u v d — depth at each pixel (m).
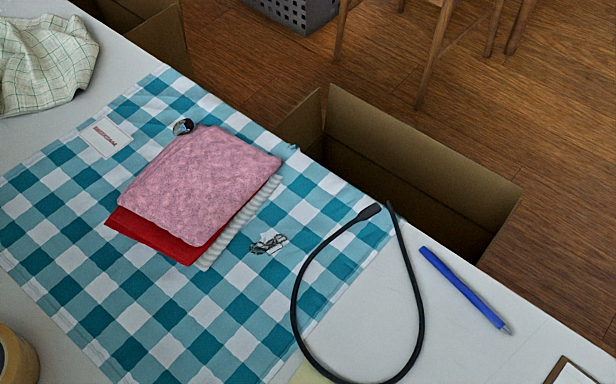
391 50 1.957
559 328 0.576
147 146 0.733
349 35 2.010
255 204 0.666
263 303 0.596
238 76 1.887
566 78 1.859
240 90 1.846
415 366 0.554
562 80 1.853
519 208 1.545
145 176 0.677
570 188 1.584
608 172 1.617
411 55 1.940
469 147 1.682
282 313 0.589
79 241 0.647
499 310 0.589
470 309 0.590
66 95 0.793
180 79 0.809
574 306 1.368
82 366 0.559
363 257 0.628
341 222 0.657
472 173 1.058
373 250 0.634
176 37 1.430
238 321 0.584
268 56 1.947
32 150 0.733
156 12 1.484
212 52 1.964
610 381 0.543
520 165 1.637
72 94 0.784
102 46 0.860
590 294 1.387
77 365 0.560
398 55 1.941
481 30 2.017
